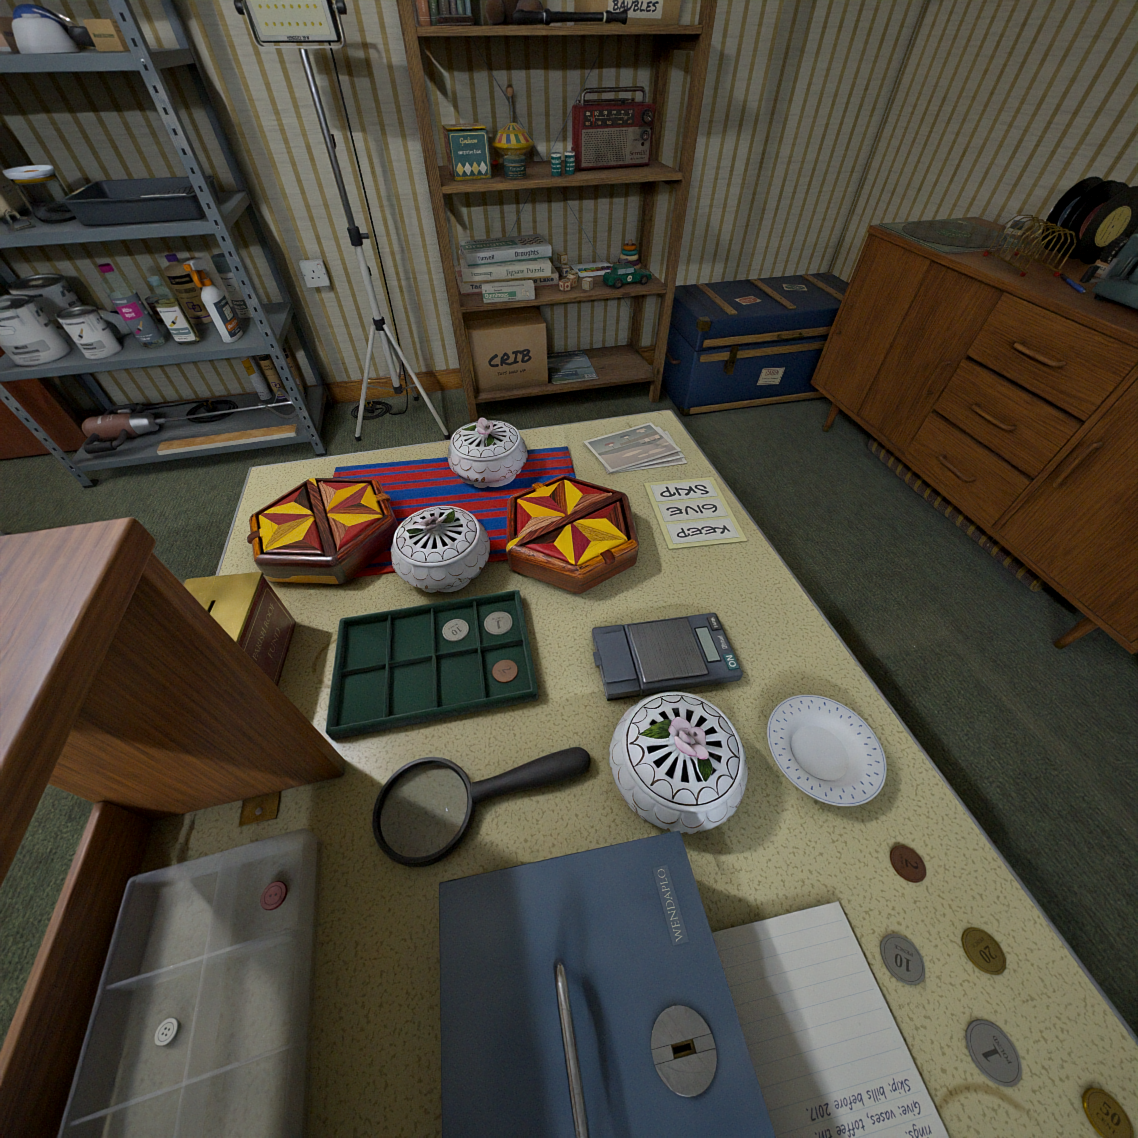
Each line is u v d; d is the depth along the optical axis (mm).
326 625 546
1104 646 1397
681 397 2204
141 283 1830
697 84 1508
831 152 2062
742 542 631
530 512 603
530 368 2096
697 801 370
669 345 2235
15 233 1349
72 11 1362
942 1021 327
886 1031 319
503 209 1932
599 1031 261
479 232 1969
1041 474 1301
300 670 508
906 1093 300
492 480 679
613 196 1989
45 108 1475
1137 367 1081
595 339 2406
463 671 500
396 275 2008
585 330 2362
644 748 393
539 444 780
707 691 490
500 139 1659
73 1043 311
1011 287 1285
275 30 1287
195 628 263
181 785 379
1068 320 1184
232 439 1911
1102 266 1299
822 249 2352
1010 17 1547
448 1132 237
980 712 1264
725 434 2128
